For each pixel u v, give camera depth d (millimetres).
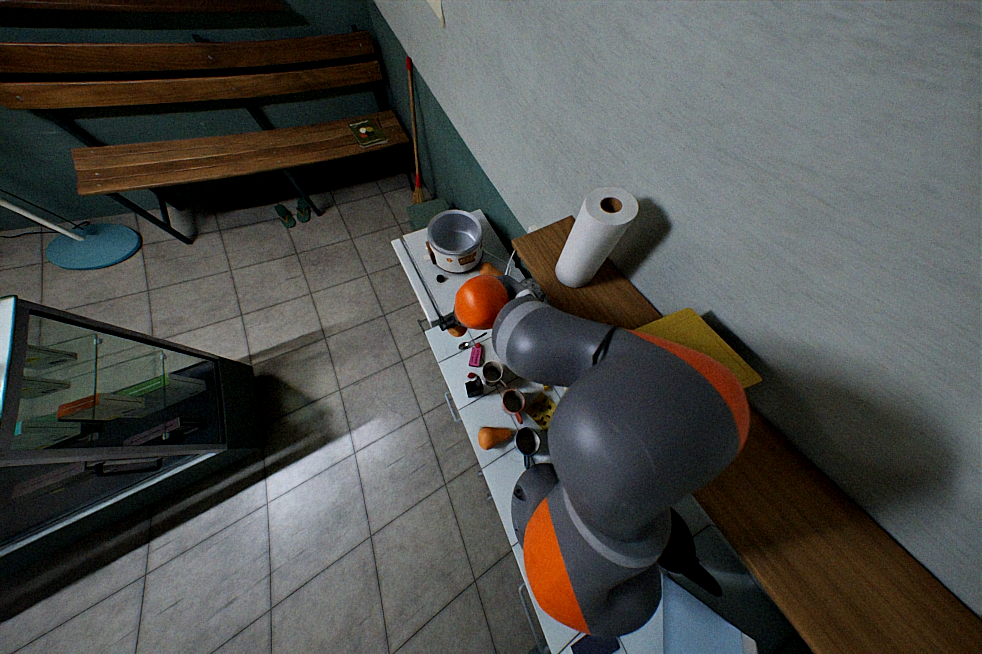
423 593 1452
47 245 2225
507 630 1414
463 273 1285
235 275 2181
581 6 623
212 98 1991
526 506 807
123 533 1563
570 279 707
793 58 406
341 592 1455
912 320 412
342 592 1454
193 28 1838
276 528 1550
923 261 387
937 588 523
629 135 611
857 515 553
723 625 677
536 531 529
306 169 2533
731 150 480
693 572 709
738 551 527
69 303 2052
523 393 1048
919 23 343
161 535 1554
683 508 925
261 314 2052
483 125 1163
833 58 384
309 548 1517
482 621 1421
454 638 1401
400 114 2420
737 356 528
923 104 353
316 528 1546
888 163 378
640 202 640
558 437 294
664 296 682
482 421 1000
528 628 1419
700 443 261
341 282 2188
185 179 1955
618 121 622
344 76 2134
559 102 751
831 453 554
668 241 618
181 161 2017
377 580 1468
